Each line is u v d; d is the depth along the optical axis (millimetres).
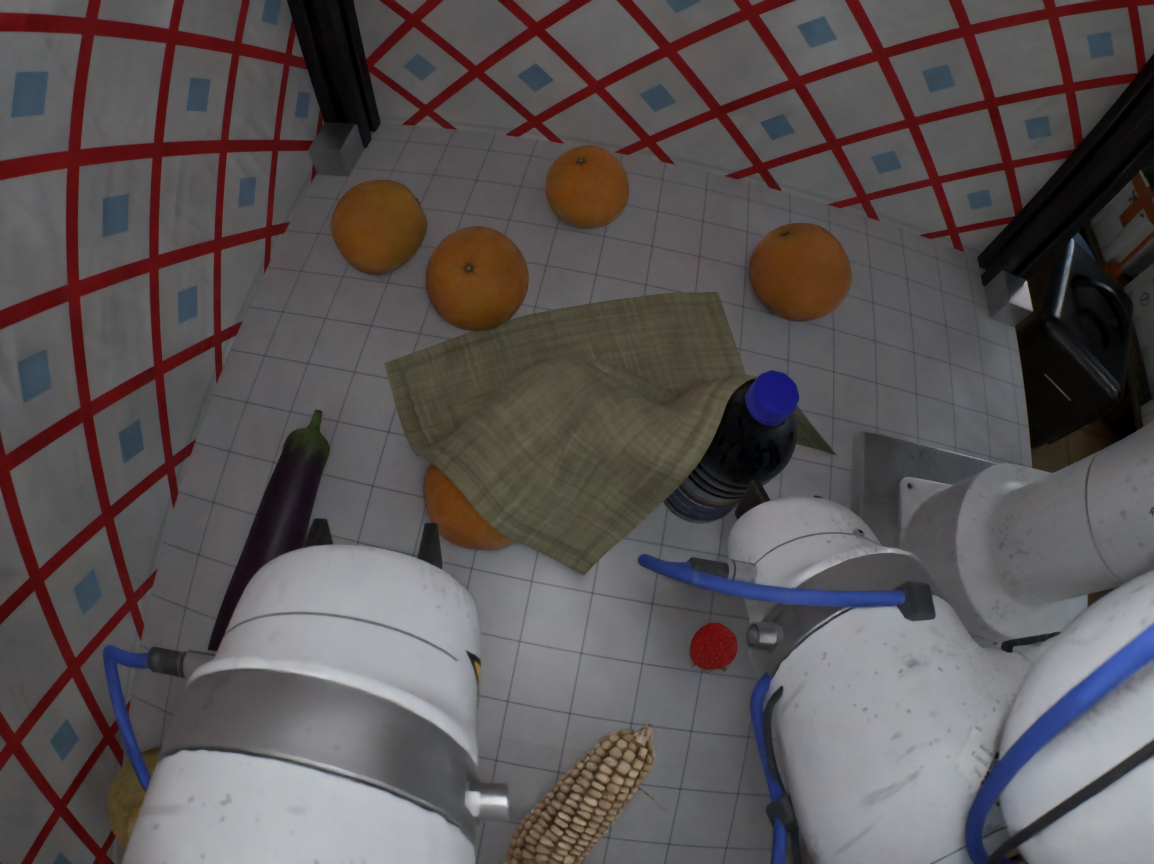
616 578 410
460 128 536
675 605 407
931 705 137
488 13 404
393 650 134
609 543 383
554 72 457
